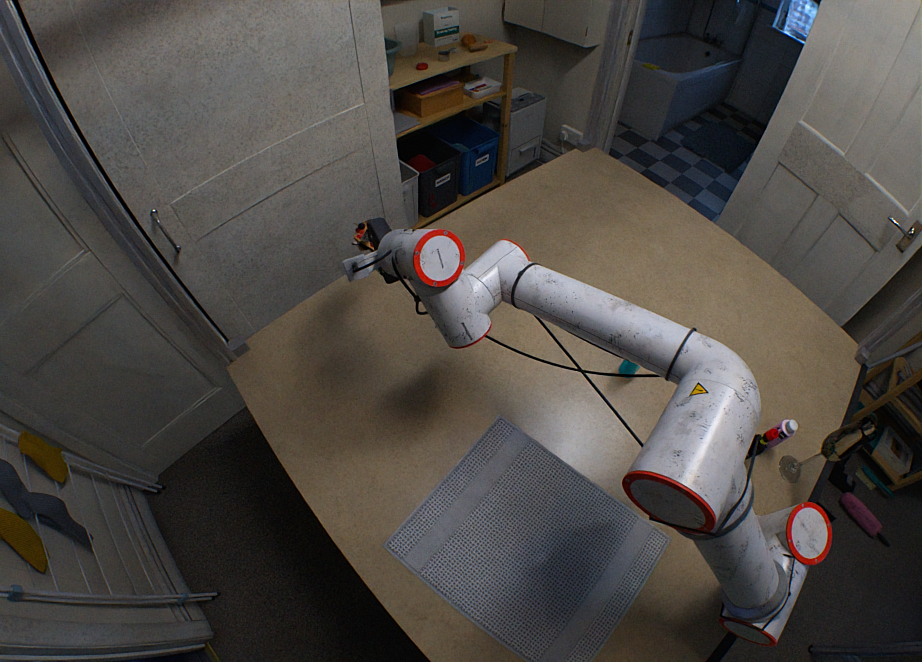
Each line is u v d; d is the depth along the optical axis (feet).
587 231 3.905
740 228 5.679
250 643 3.903
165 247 2.901
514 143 7.379
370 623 4.151
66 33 1.278
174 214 2.784
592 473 2.700
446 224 3.923
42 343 2.628
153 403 4.190
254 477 5.018
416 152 7.143
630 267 3.670
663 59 10.394
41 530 2.395
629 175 4.445
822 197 4.136
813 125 3.768
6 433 2.581
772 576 1.513
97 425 3.634
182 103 2.256
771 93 9.741
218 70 2.279
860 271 4.041
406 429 2.863
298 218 3.794
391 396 2.992
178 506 4.731
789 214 4.763
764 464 2.682
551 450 2.789
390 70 4.726
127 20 1.544
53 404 3.014
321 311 3.384
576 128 7.346
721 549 1.397
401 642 4.048
